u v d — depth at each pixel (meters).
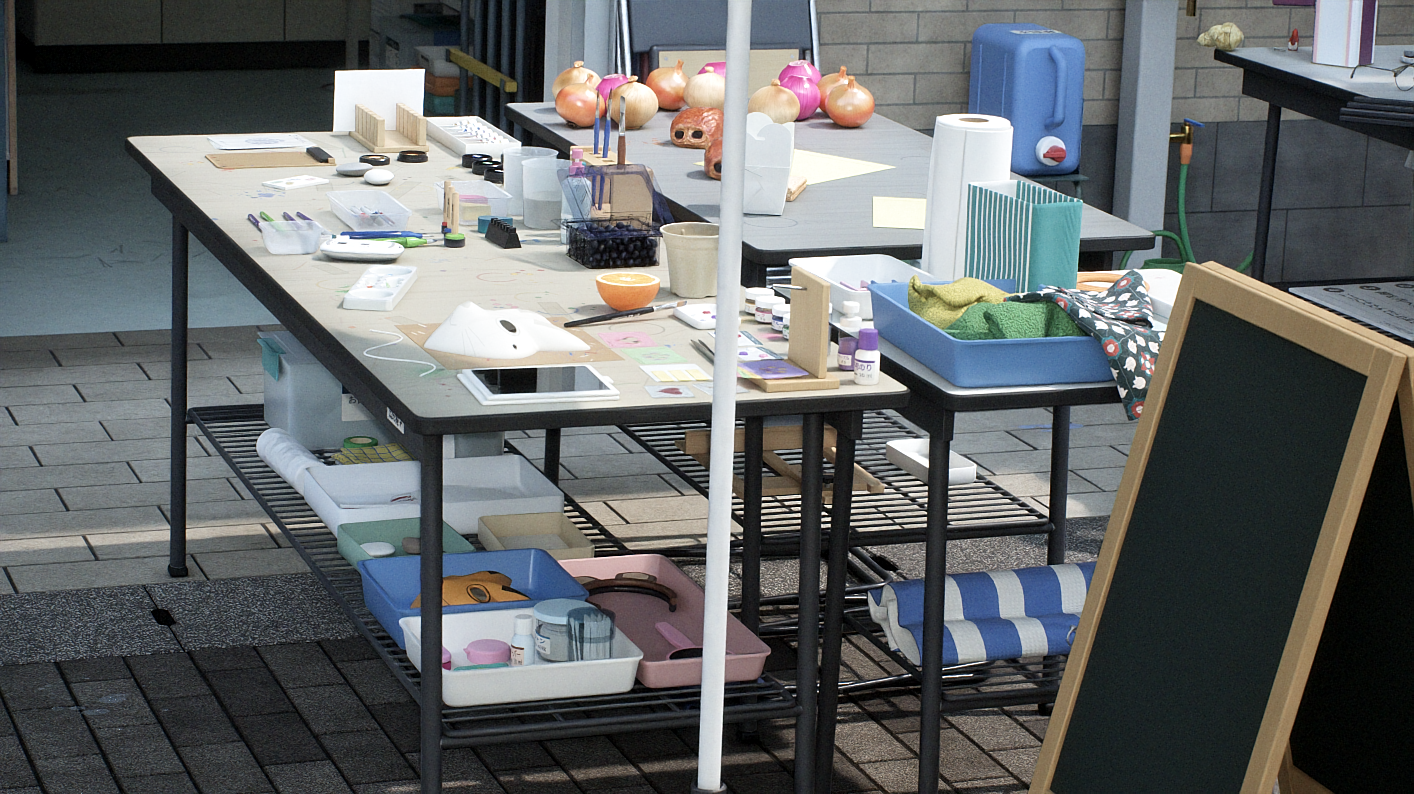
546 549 4.585
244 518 5.683
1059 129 7.077
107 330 6.981
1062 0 7.340
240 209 4.741
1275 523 3.585
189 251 7.778
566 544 4.627
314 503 4.732
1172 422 3.820
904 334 4.008
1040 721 4.830
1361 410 3.464
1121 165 7.422
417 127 5.236
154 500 5.768
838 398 3.815
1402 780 3.757
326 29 10.479
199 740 4.629
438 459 3.822
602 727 3.962
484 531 4.593
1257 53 6.372
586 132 5.235
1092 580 3.905
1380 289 6.386
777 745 4.693
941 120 4.324
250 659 4.971
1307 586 3.495
